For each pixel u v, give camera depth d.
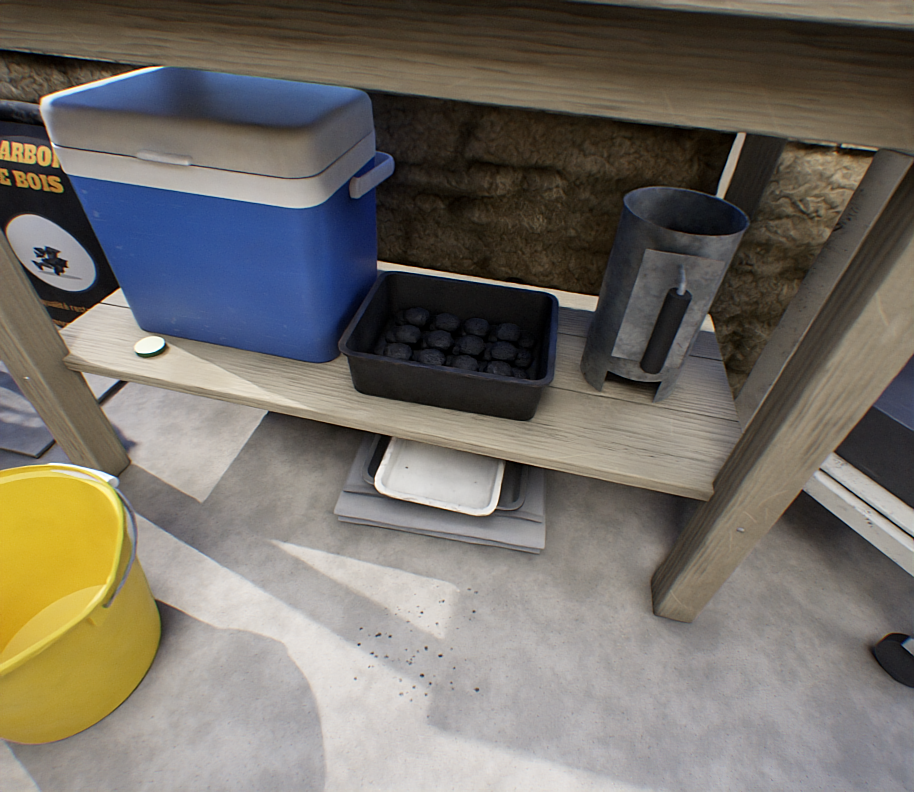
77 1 0.425
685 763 0.661
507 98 0.401
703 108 0.377
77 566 0.755
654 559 0.878
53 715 0.586
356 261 0.811
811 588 0.853
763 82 0.359
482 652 0.749
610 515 0.941
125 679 0.655
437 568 0.844
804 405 0.499
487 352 0.809
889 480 0.722
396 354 0.752
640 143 0.912
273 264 0.696
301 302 0.729
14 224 1.053
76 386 0.818
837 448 0.772
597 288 1.096
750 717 0.705
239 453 1.003
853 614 0.822
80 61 1.043
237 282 0.731
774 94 0.362
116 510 0.624
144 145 0.623
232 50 0.423
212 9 0.407
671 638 0.779
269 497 0.931
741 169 0.818
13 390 1.080
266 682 0.705
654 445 0.715
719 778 0.651
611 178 0.958
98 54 0.450
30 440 0.983
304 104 0.670
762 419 0.566
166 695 0.687
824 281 0.668
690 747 0.675
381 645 0.748
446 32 0.382
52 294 1.158
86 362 0.781
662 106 0.382
